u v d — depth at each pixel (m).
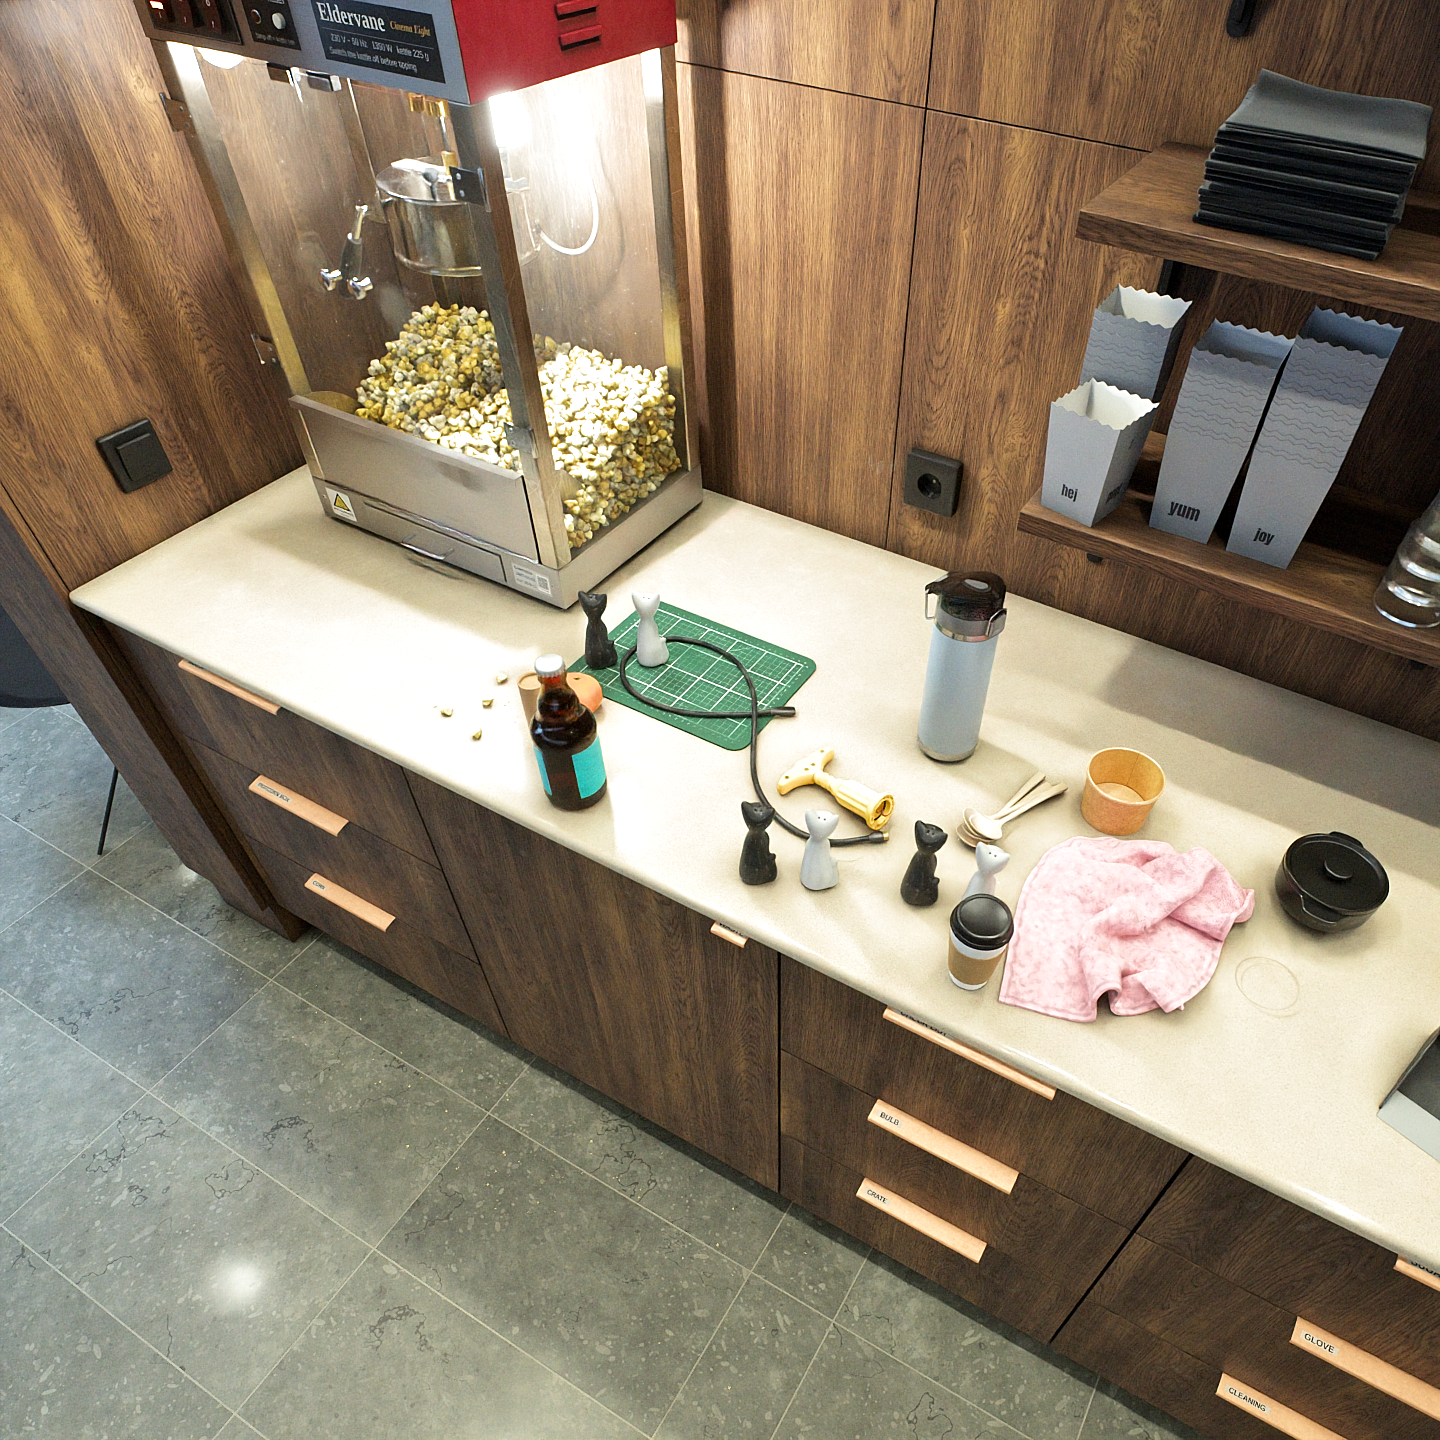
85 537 1.470
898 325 1.373
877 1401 1.644
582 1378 1.647
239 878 1.983
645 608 1.348
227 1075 1.971
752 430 1.608
